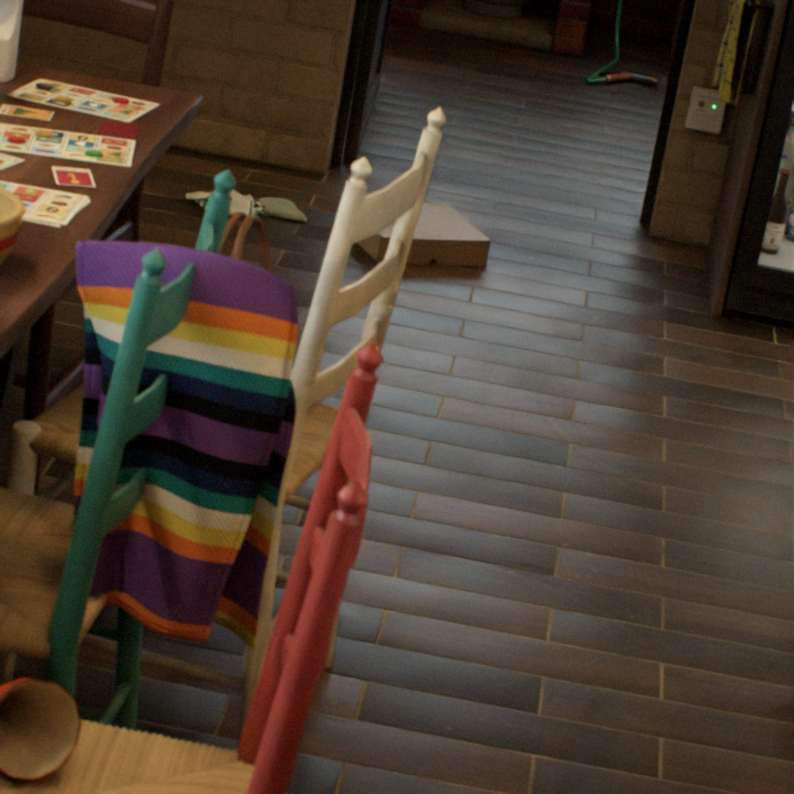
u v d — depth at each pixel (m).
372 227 3.064
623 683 3.743
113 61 6.274
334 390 3.183
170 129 3.710
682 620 4.006
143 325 2.492
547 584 4.058
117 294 2.658
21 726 2.420
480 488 4.420
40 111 3.686
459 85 7.632
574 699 3.664
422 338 5.182
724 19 6.031
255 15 6.183
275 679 2.427
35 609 2.723
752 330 5.636
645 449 4.756
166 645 3.614
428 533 4.183
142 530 2.780
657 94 8.013
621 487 4.539
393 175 6.437
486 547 4.166
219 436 2.698
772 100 5.426
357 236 3.035
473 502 4.352
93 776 2.402
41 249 3.035
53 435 3.222
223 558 2.754
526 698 3.641
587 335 5.392
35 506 2.995
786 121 5.441
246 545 2.798
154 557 2.776
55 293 2.966
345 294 3.089
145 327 2.495
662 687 3.753
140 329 2.494
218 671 3.280
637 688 3.734
